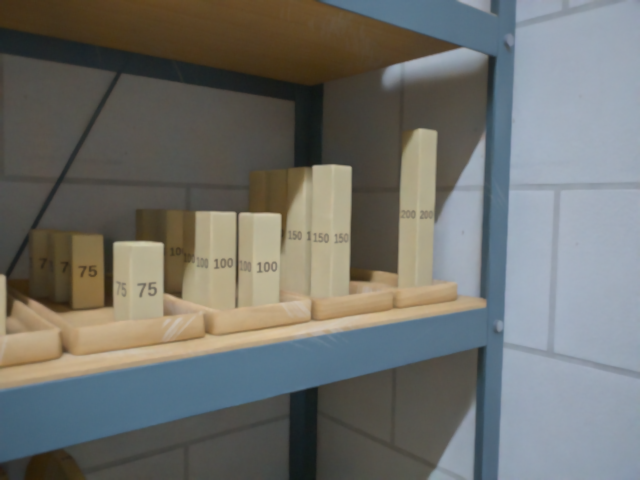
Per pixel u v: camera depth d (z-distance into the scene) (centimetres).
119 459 80.6
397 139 85.2
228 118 88.6
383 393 88.7
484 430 67.9
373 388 90.4
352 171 93.2
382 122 87.6
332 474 98.9
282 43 71.9
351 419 94.7
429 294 65.4
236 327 49.1
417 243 65.9
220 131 87.8
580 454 64.3
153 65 79.7
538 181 67.6
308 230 61.5
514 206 70.2
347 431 95.6
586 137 63.0
